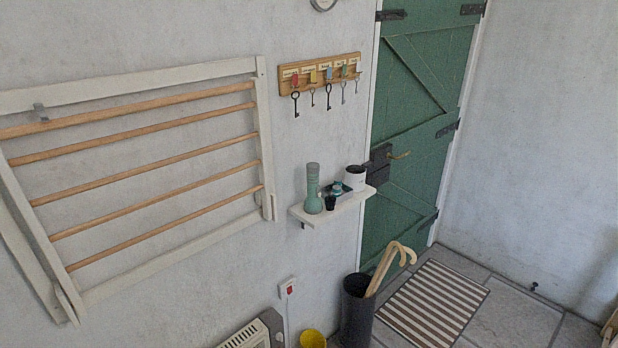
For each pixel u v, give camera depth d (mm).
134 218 847
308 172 1137
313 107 1151
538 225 2053
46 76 625
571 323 2018
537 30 1713
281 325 1324
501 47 1859
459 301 2155
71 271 738
